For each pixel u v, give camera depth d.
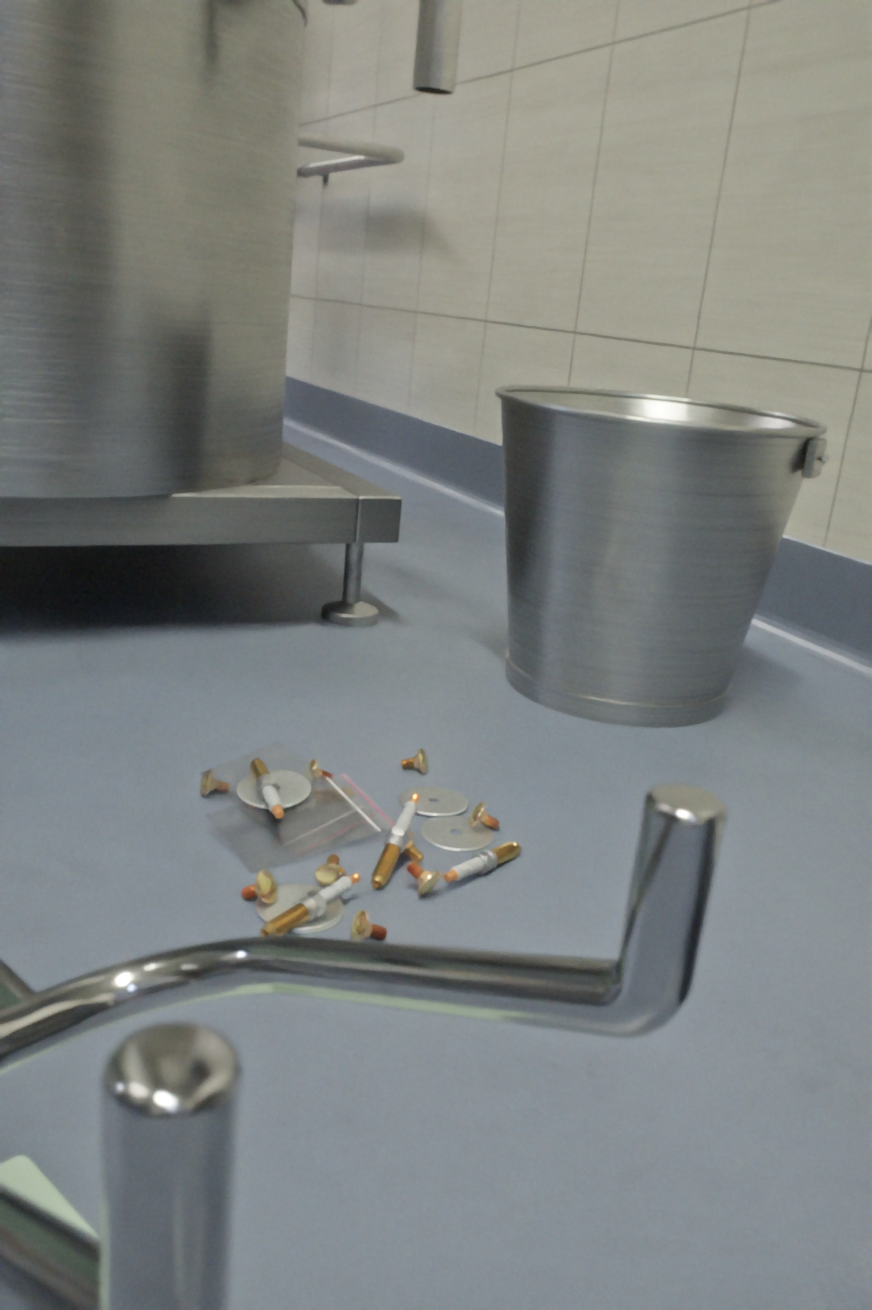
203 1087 0.078
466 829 0.768
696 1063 0.552
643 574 0.935
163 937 0.611
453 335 2.057
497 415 1.928
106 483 0.995
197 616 1.190
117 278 0.946
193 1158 0.078
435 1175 0.465
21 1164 0.442
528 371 1.829
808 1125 0.516
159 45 0.912
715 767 0.924
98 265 0.933
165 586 1.290
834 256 1.239
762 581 0.995
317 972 0.179
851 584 1.239
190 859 0.695
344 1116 0.493
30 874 0.660
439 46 0.955
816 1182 0.482
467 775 0.860
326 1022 0.554
